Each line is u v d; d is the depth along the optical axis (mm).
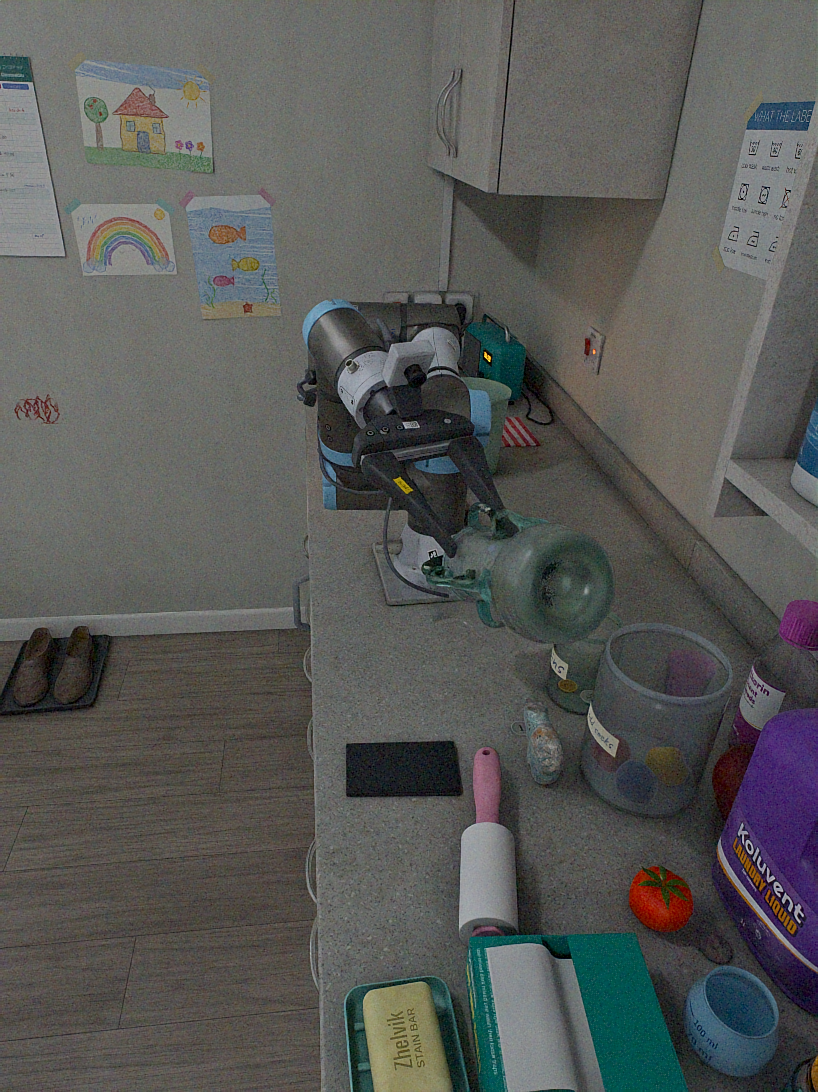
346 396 675
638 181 1304
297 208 1928
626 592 1189
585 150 1268
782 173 997
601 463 1602
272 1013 1493
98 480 2242
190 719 2195
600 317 1633
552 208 1922
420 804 810
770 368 636
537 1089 528
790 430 670
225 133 1823
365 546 1284
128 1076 1387
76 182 1837
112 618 2487
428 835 776
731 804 764
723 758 782
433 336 897
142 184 1857
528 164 1268
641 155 1283
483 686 981
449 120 1586
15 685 2243
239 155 1850
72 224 1883
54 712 2199
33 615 2456
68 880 1729
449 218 1970
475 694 967
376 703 946
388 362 617
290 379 2156
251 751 2095
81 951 1587
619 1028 569
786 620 798
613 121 1250
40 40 1686
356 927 686
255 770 2036
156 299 1999
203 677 2357
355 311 724
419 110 1848
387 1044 564
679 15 1184
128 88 1750
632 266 1465
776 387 646
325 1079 578
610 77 1217
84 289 1965
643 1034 566
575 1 1158
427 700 954
